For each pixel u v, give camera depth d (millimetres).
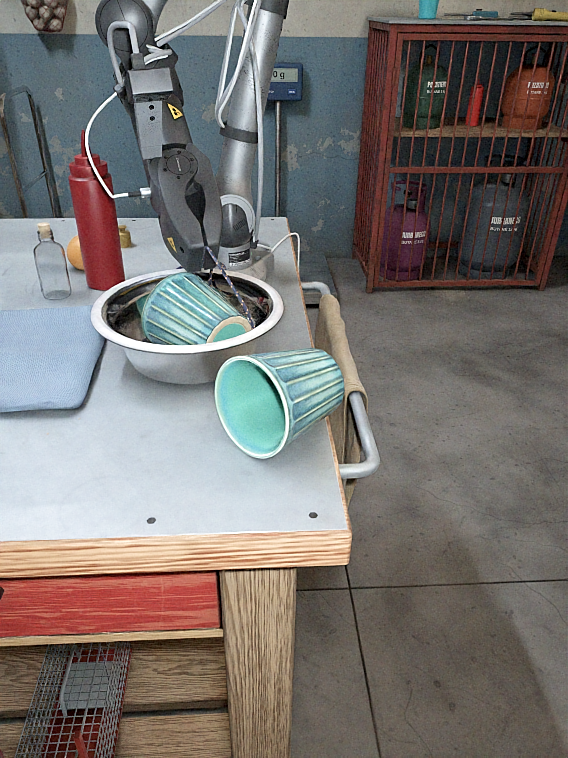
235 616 571
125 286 711
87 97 2834
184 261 707
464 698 1230
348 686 1249
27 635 584
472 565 1521
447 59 2836
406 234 2903
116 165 3003
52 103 2839
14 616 568
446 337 2551
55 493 510
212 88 2844
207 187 684
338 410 828
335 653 1311
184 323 633
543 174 2921
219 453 558
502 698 1231
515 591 1455
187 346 586
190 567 488
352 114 2940
